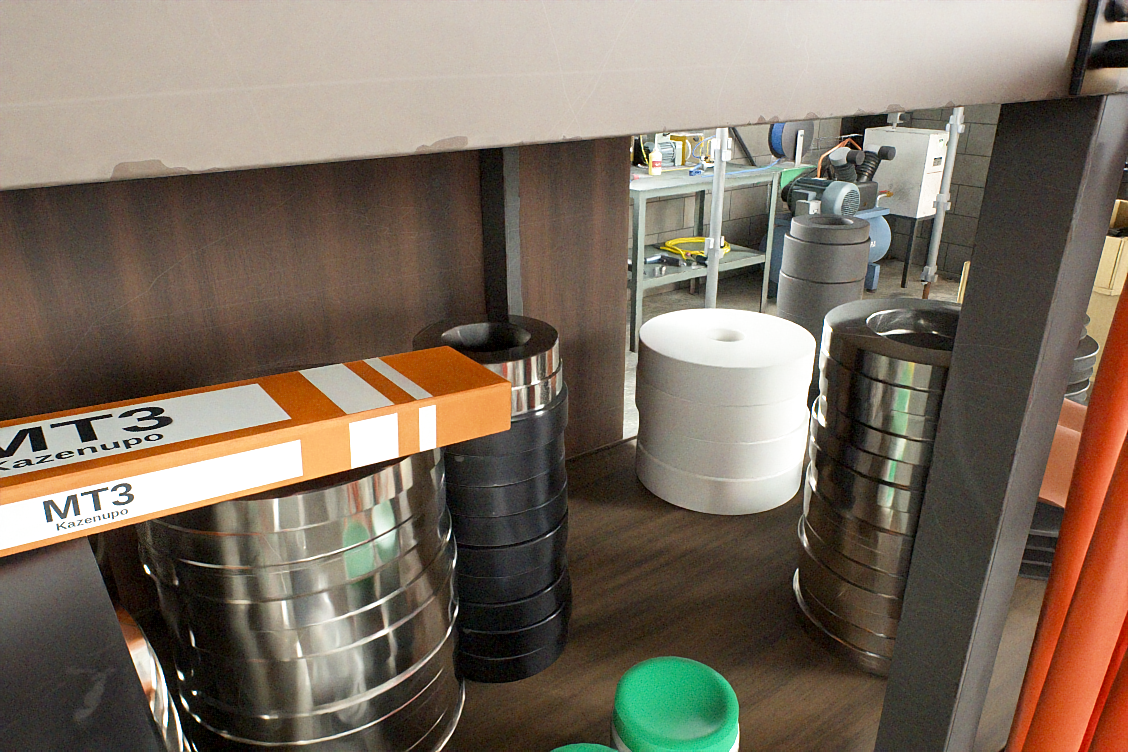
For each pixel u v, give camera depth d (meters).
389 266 0.729
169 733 0.289
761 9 0.195
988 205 0.373
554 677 0.614
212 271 0.639
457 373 0.440
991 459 0.400
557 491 0.581
